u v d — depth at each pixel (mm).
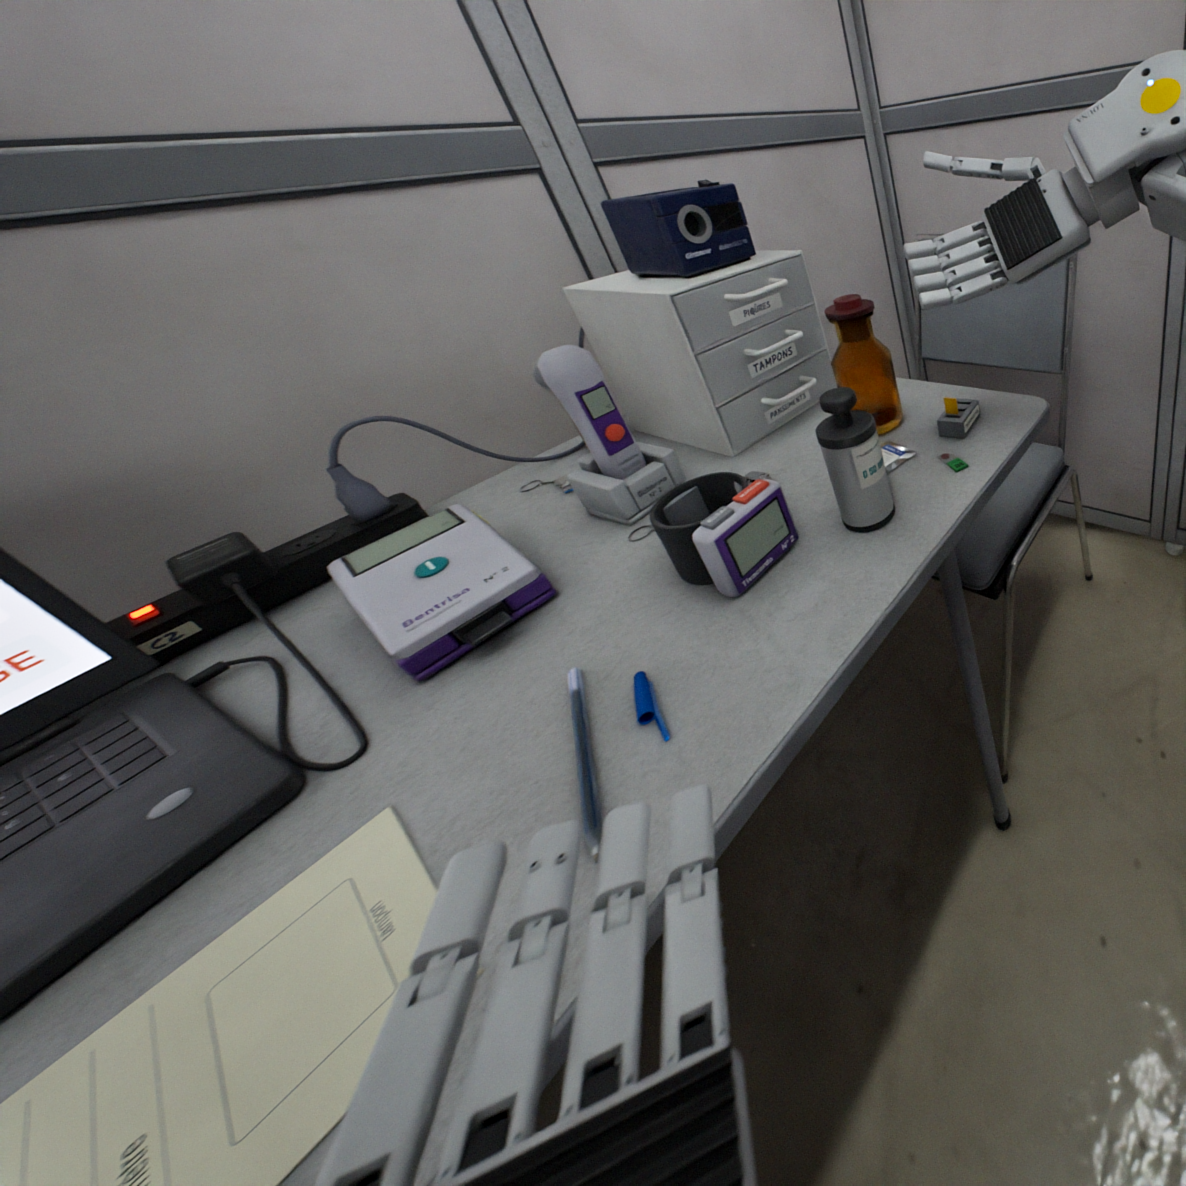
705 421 595
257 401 509
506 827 280
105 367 439
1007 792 929
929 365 1482
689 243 553
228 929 252
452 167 600
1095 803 899
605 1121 106
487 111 624
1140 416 1238
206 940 250
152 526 469
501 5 617
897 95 1144
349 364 557
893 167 1234
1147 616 1220
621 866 166
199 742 330
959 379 1454
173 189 451
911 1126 626
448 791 300
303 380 532
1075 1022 683
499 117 634
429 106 581
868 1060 675
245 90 478
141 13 430
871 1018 707
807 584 413
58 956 242
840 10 1066
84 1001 235
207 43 458
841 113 1105
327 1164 104
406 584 399
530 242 678
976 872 834
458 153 603
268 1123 196
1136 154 395
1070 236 456
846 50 1098
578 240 720
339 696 369
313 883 265
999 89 1033
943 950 758
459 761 316
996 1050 670
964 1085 648
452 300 621
